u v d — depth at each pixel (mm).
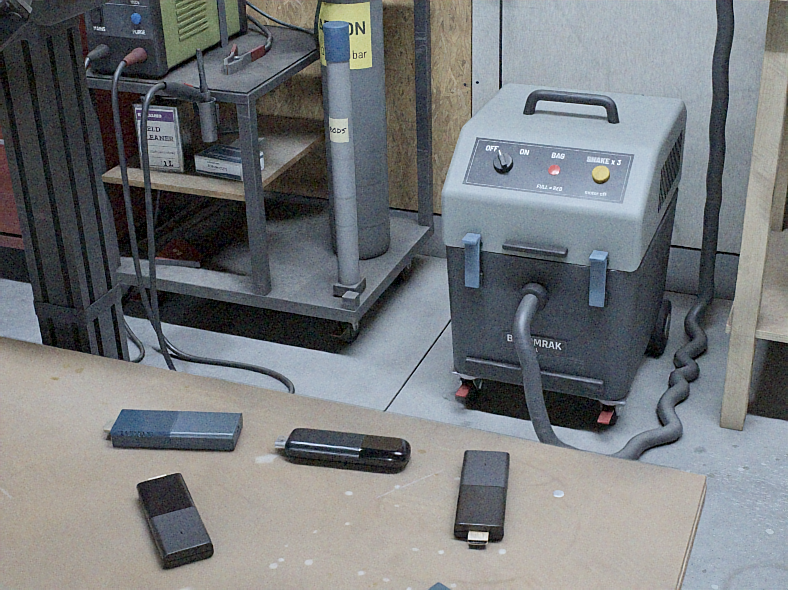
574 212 2119
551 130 2220
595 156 2153
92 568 817
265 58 2610
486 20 2727
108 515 868
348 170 2457
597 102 2236
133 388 1024
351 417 974
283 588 793
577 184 2136
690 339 2656
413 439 943
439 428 956
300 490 888
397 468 903
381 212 2718
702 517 2100
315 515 861
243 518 861
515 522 848
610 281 2153
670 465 2239
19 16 673
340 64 2351
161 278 2703
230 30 2721
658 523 842
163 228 2950
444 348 2652
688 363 2505
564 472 899
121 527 856
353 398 2479
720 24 2290
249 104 2410
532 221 2158
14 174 1124
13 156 1114
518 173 2178
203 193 2556
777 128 2042
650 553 814
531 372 2147
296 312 2596
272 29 2824
